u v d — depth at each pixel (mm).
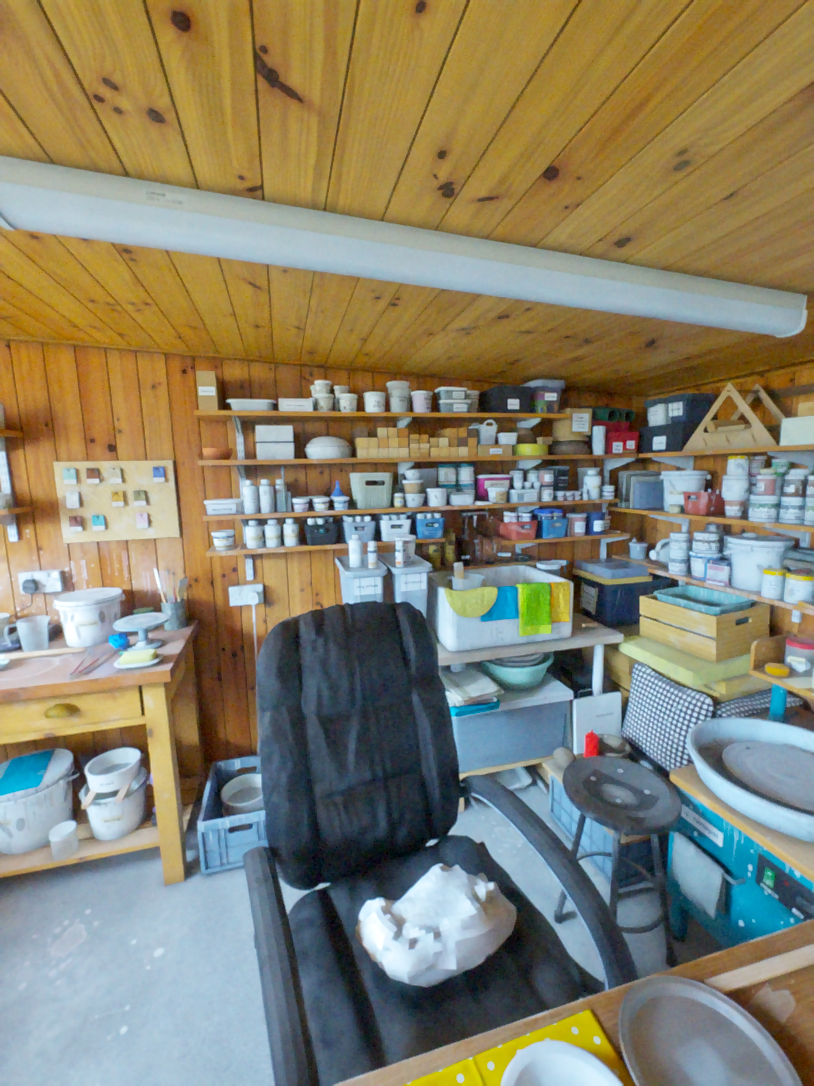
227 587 2202
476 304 1361
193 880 1765
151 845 1785
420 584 1969
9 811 1703
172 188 837
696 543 2091
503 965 933
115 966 1460
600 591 2421
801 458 1808
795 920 1135
